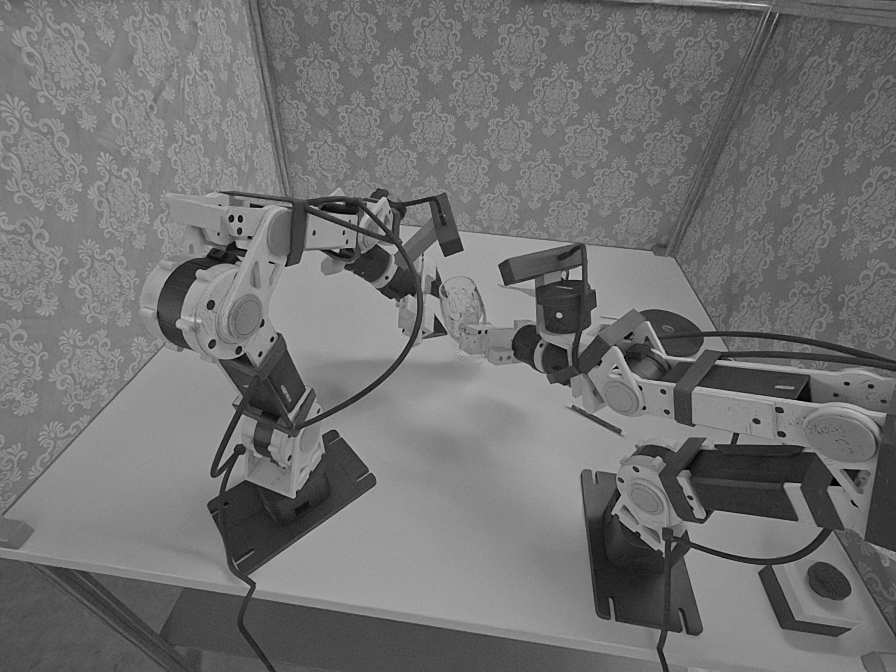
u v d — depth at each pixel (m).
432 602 0.548
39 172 0.597
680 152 1.129
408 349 0.452
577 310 0.511
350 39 1.059
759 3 0.911
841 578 0.521
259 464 0.589
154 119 0.788
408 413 0.780
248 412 0.512
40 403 0.637
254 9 1.019
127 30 0.710
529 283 1.134
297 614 1.000
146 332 0.830
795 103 0.842
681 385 0.427
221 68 0.960
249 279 0.388
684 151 1.126
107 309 0.735
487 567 0.584
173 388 0.796
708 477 0.447
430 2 0.994
